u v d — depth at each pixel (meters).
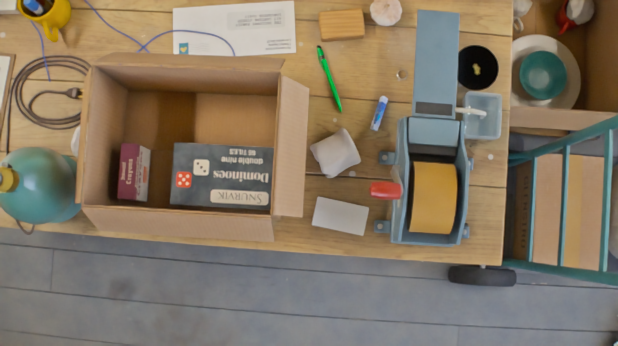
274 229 1.468
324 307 2.287
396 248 1.466
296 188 1.326
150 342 2.277
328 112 1.485
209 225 1.281
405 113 1.485
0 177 1.175
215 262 2.296
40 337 2.276
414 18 1.500
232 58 1.341
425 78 1.411
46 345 2.274
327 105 1.486
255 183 1.421
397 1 1.469
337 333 2.281
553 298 2.291
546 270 1.802
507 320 2.286
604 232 1.445
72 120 1.477
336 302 2.289
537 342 2.281
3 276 2.290
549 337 2.282
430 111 1.406
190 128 1.477
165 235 1.347
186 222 1.273
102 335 2.278
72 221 1.467
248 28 1.495
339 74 1.491
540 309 2.288
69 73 1.490
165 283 2.291
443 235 1.437
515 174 2.313
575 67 2.161
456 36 1.418
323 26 1.465
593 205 2.078
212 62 1.287
